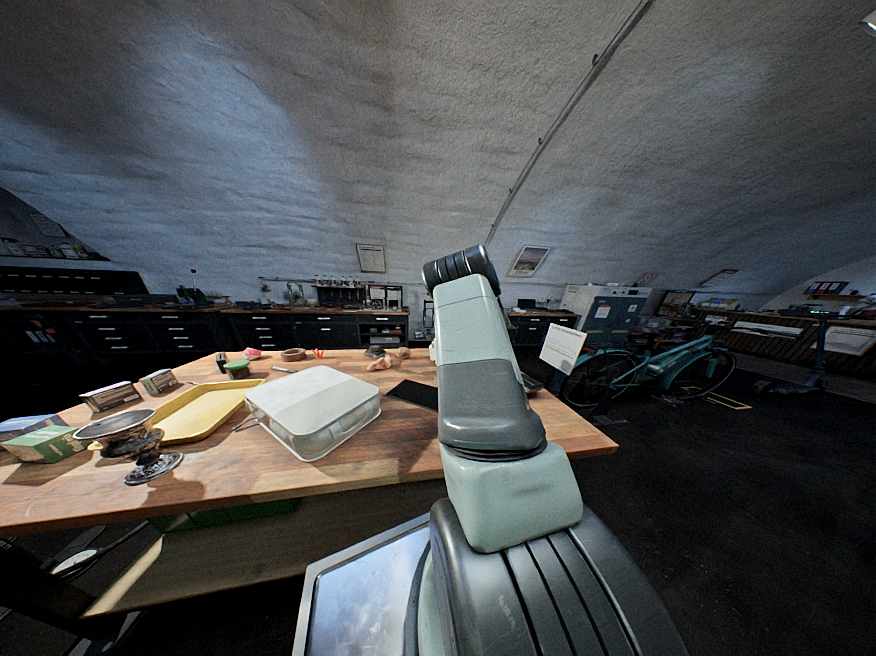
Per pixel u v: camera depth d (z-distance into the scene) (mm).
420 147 1475
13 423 399
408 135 1397
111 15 882
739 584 687
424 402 600
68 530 755
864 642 581
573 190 1891
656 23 916
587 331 2915
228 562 581
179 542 620
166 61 1025
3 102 1155
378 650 161
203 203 1806
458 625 92
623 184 1854
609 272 3148
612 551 115
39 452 358
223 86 1128
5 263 2075
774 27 922
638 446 1279
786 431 1480
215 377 708
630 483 1031
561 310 3116
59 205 1730
